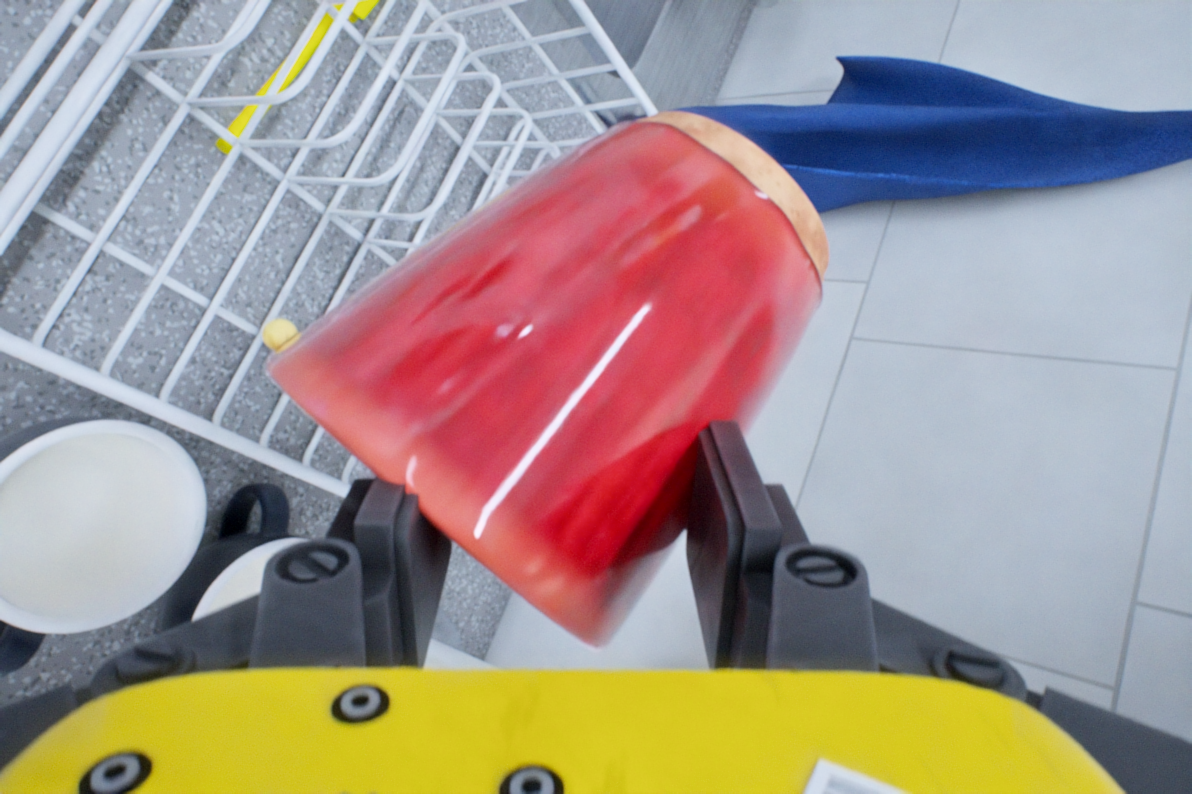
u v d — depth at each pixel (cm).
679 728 7.4
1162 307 51.8
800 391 61.7
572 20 76.3
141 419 41.5
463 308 13.9
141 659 9.8
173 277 41.7
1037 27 65.7
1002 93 60.9
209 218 42.8
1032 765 7.2
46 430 32.9
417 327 13.8
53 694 9.7
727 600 12.2
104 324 39.5
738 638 12.0
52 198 37.0
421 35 43.7
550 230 14.7
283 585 10.5
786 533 12.9
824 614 10.2
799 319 16.6
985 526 51.2
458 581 61.3
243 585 46.4
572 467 13.3
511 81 58.3
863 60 64.5
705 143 16.0
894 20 73.4
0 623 35.9
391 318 14.1
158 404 30.0
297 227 46.8
